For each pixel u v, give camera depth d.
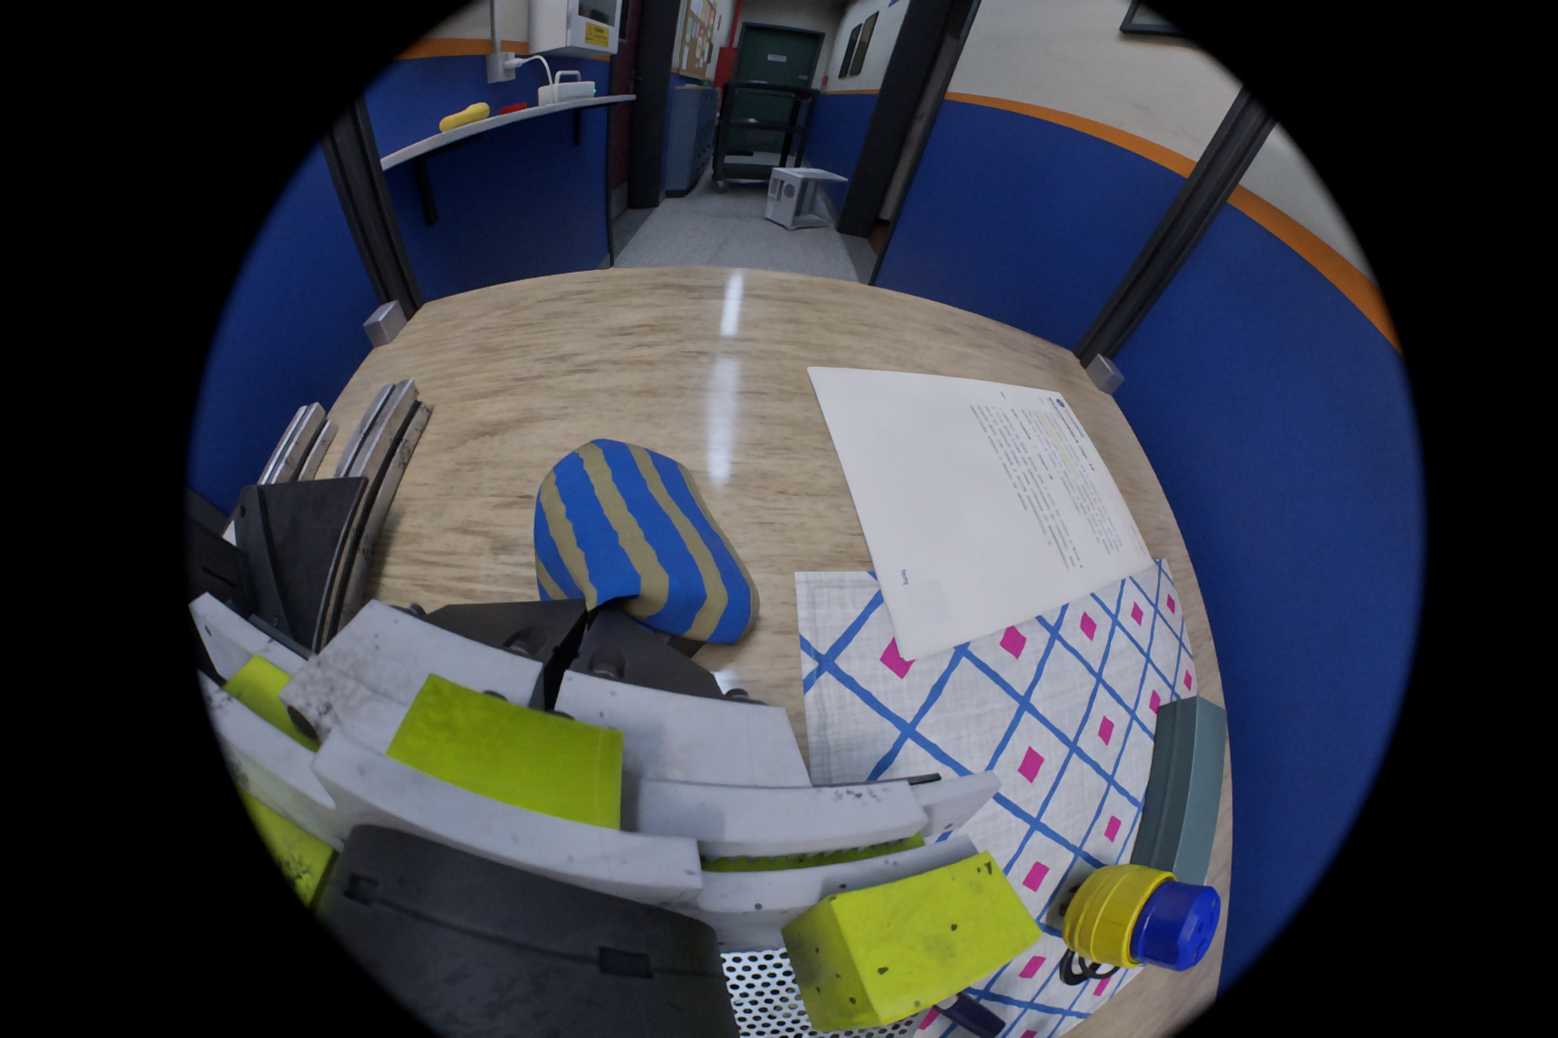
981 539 0.241
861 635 0.198
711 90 1.677
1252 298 0.207
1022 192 0.612
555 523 0.136
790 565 0.209
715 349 0.278
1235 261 0.210
